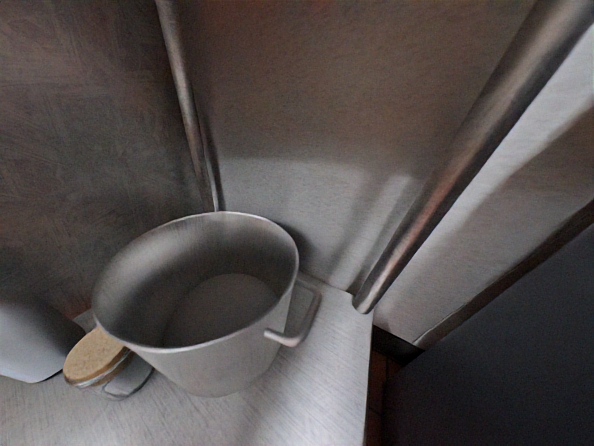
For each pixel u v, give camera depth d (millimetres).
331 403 232
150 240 269
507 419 158
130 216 402
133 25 304
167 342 295
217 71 358
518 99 137
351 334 312
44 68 244
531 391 149
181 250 333
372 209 314
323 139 304
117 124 329
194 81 403
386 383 391
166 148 419
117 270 209
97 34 274
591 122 163
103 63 289
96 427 213
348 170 305
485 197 226
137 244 247
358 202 322
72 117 280
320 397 237
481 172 218
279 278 334
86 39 266
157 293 296
